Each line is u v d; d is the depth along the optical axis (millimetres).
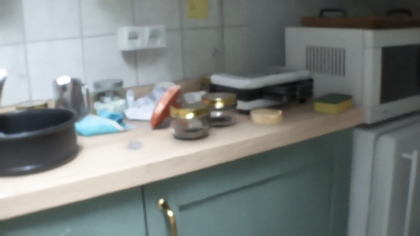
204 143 825
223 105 910
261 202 943
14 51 995
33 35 1015
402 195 1075
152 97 1141
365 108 1076
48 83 1059
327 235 1111
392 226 1077
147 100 1135
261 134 869
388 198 1041
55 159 708
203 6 1275
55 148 706
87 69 1111
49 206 643
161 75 1239
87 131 898
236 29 1359
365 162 1086
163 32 1170
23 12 990
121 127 921
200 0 1265
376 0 1644
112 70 1151
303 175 1007
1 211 600
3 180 661
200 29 1284
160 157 754
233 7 1337
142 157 757
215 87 1095
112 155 774
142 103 1116
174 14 1226
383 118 1104
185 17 1248
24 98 1030
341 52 1114
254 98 1017
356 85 1090
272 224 978
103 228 727
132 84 1192
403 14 1646
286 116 1006
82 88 1113
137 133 914
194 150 785
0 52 976
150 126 967
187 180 810
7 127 831
